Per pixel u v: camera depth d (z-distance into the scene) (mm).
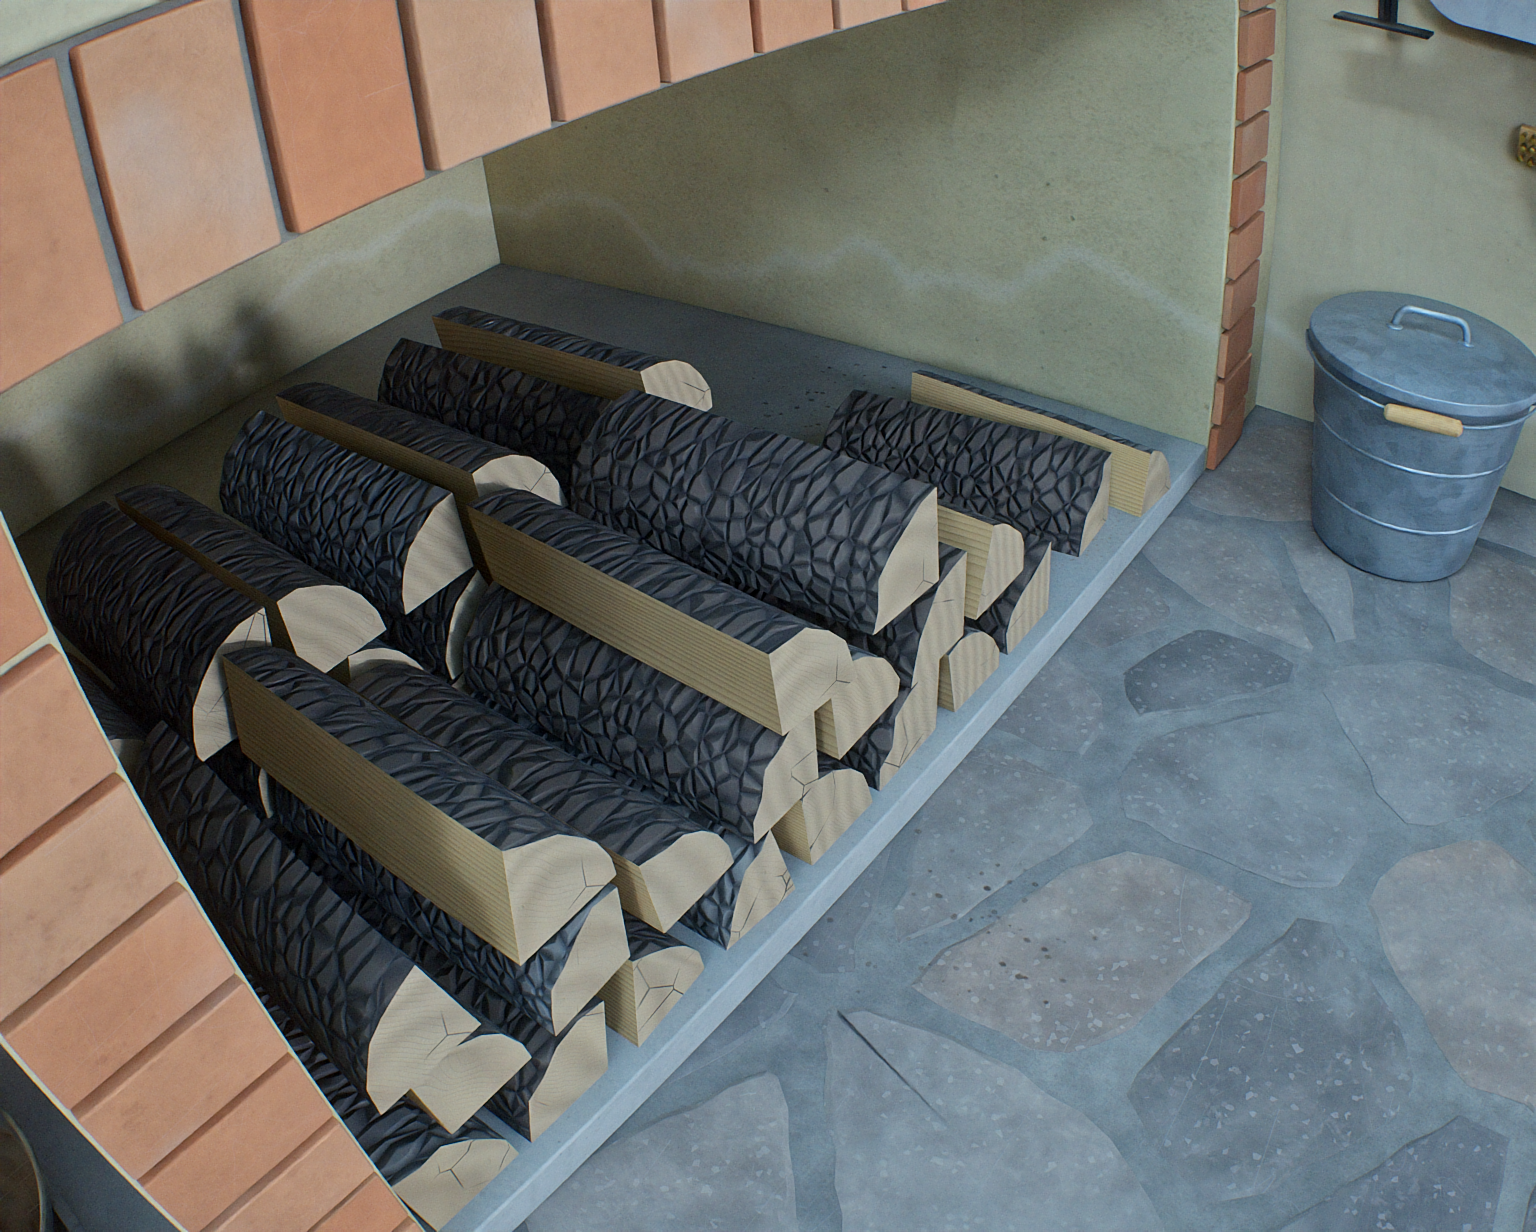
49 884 414
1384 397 1169
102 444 1654
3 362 341
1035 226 1478
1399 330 1230
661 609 894
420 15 423
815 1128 861
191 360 1737
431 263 2055
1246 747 1130
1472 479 1190
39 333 349
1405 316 1260
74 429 1605
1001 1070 884
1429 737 1109
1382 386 1158
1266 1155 791
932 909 1018
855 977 971
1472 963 892
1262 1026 883
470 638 1074
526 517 990
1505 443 1167
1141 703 1193
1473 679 1167
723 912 937
